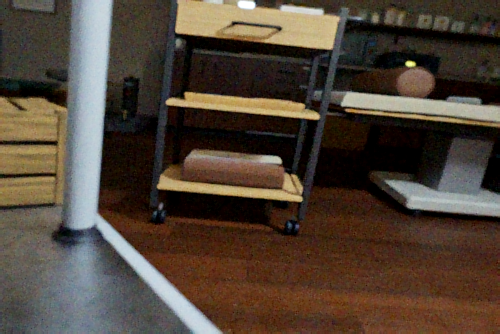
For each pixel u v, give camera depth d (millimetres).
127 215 1298
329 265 1072
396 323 823
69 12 3628
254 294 882
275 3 3643
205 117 3408
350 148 3551
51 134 623
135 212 1335
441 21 3544
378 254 1184
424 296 952
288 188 1324
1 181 603
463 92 3399
